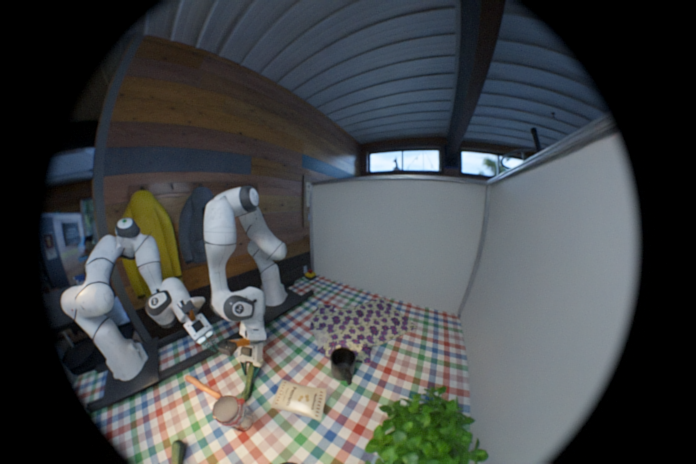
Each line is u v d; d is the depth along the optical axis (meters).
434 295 0.762
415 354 0.485
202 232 0.916
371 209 0.887
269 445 0.155
